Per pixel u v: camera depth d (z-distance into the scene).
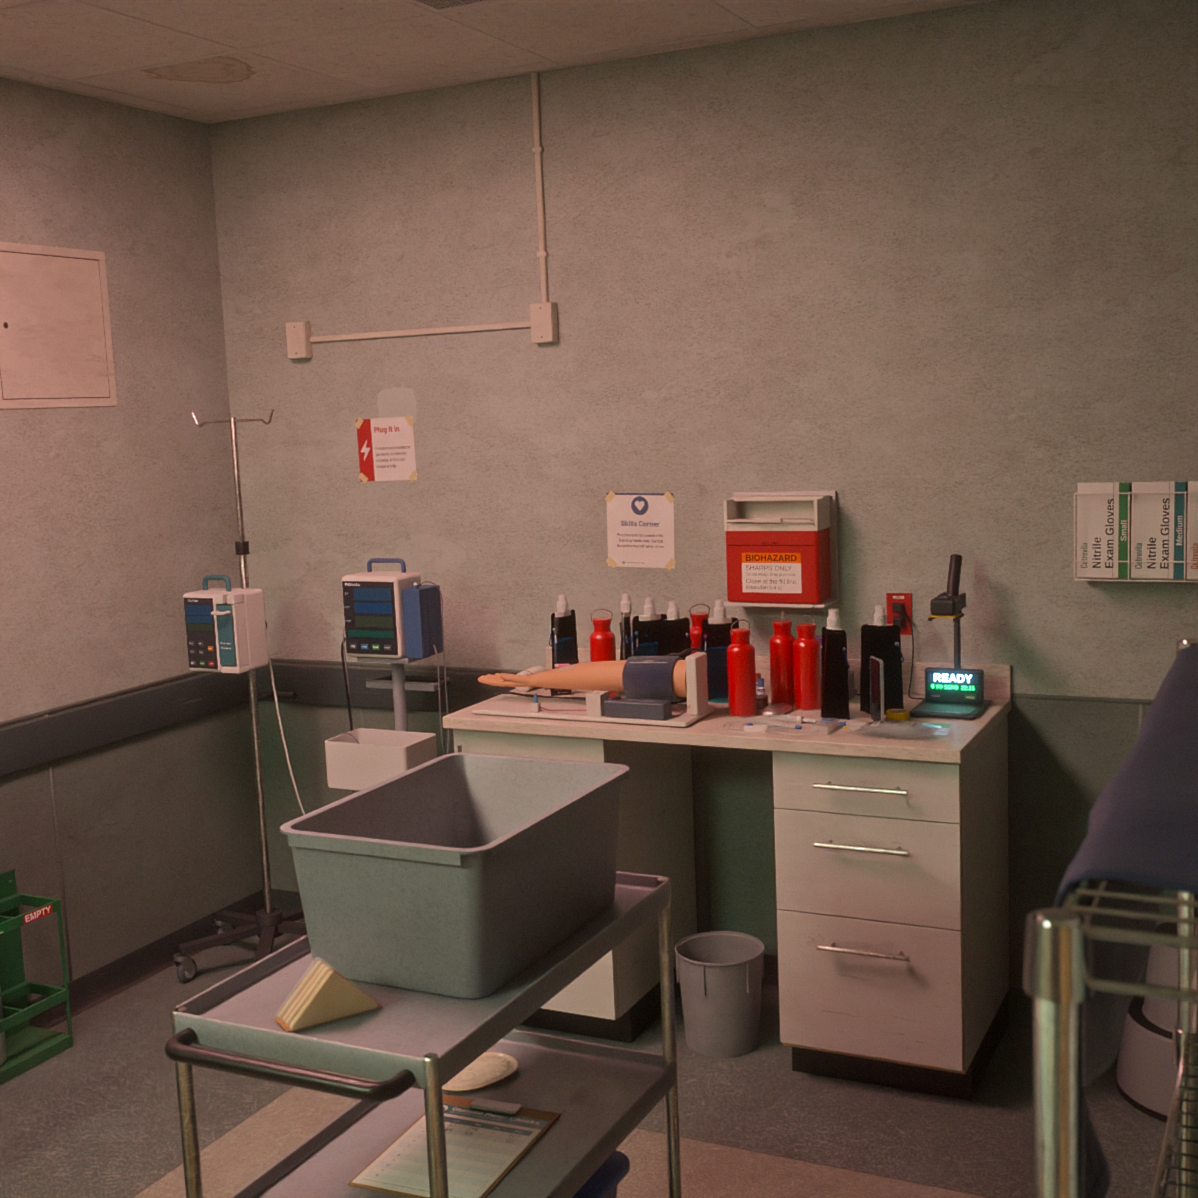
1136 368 3.678
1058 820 3.914
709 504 4.231
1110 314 3.687
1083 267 3.700
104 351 4.428
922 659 4.018
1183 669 1.341
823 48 3.912
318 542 4.859
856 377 3.993
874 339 3.957
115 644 4.496
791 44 3.948
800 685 3.866
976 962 3.630
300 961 2.374
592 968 3.929
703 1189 3.255
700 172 4.108
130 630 4.552
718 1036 3.888
